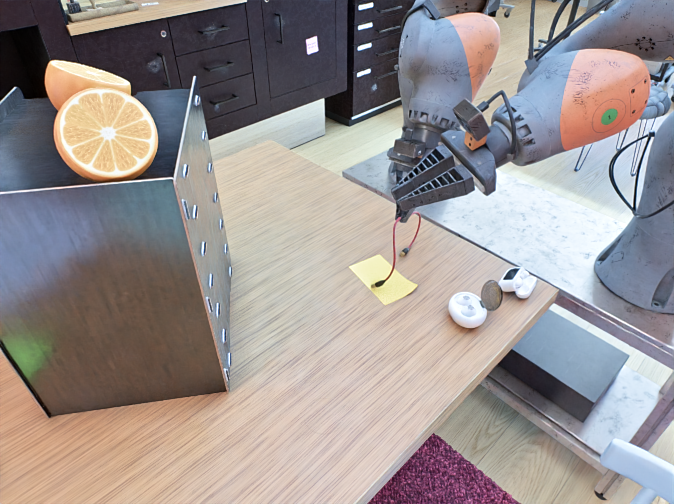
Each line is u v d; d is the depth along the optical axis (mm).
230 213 1107
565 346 1433
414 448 682
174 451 657
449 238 1032
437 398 722
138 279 567
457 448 1443
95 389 677
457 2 851
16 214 488
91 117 480
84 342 616
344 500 606
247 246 1011
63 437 672
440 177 680
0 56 2018
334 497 609
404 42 811
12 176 537
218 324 690
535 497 1330
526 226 1309
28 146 595
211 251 701
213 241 736
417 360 778
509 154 668
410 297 892
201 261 599
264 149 1356
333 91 2859
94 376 660
